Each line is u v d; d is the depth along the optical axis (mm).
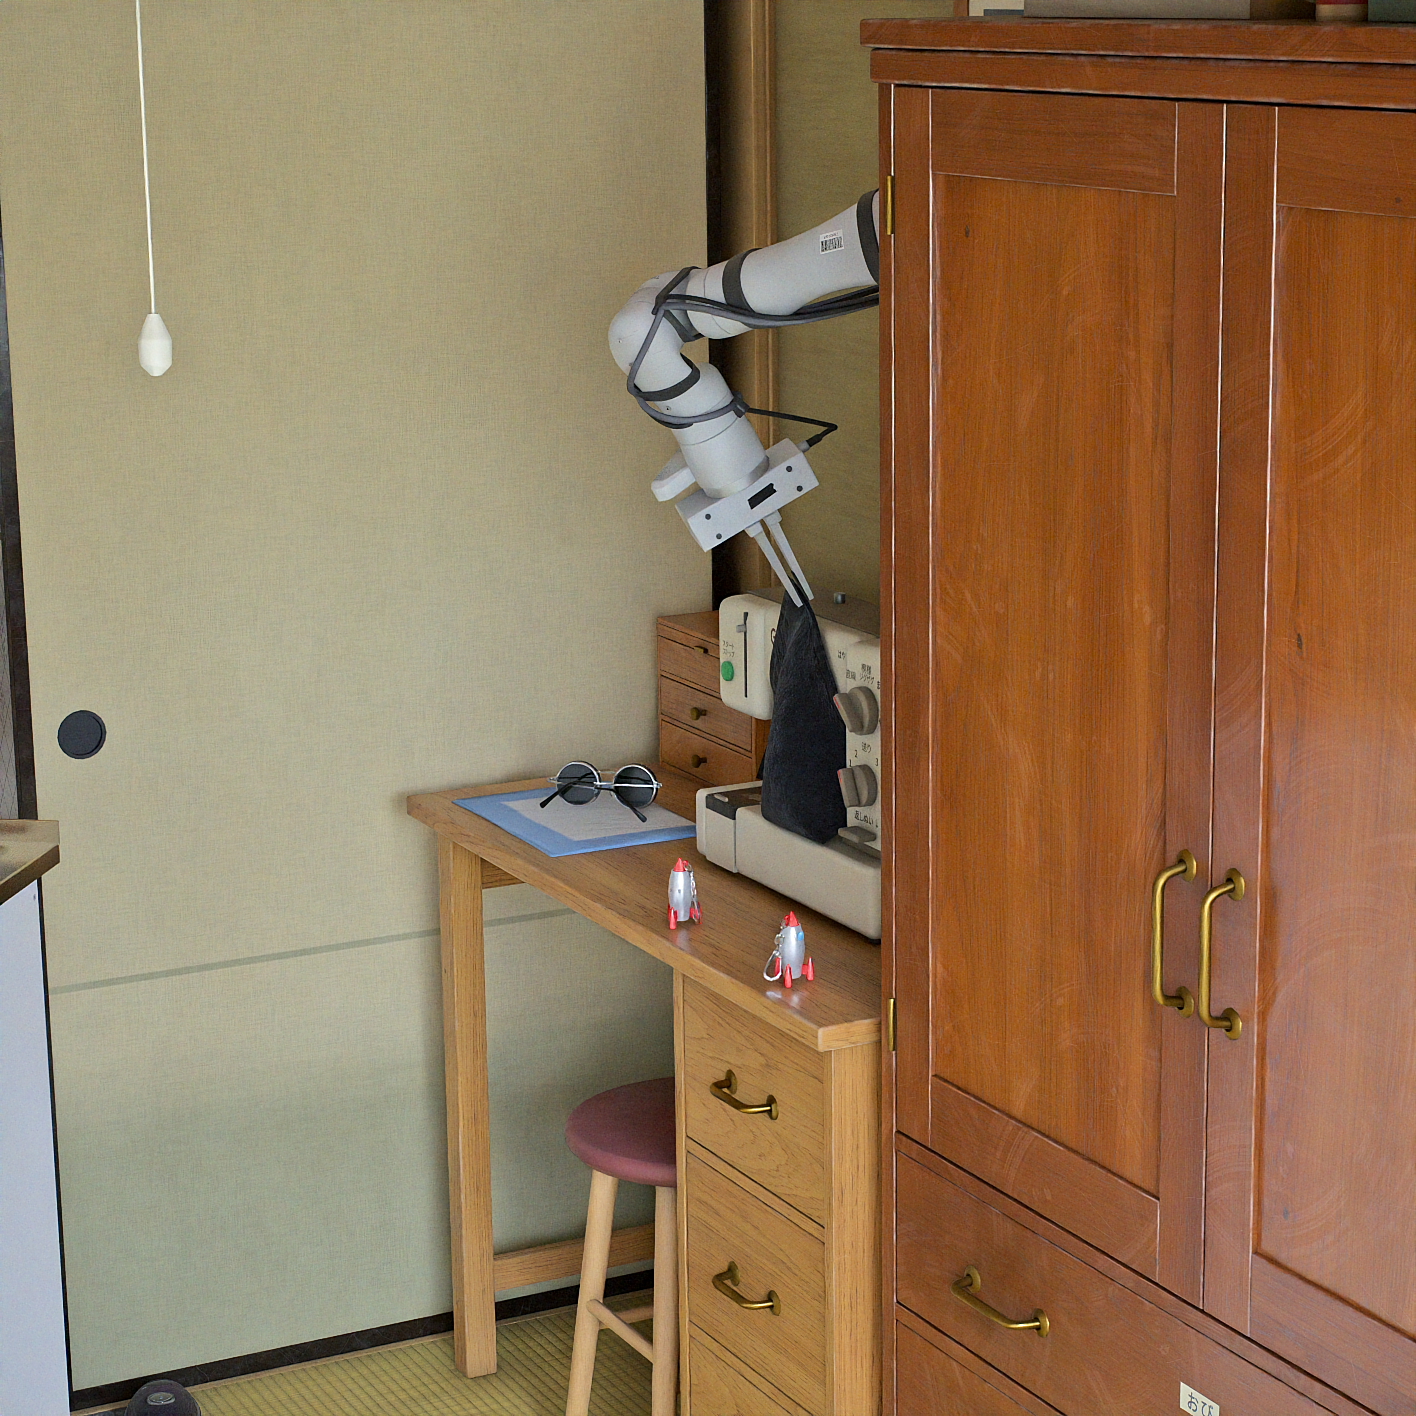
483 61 3839
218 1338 3992
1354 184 2266
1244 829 2466
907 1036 2963
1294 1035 2449
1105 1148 2700
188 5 3666
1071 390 2618
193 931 3877
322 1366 4034
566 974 4118
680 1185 3357
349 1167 4030
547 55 3874
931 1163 2948
